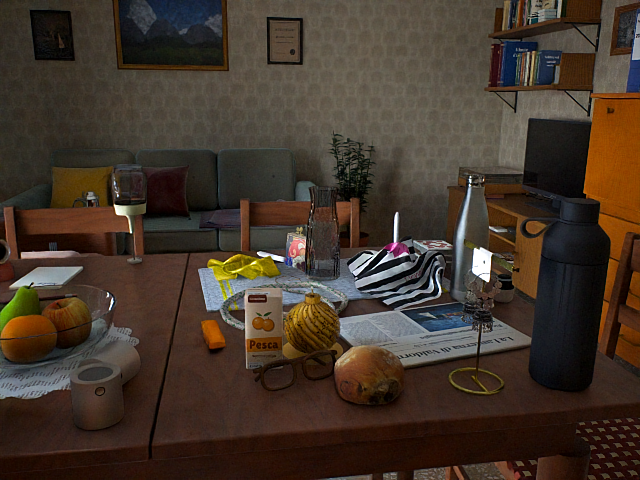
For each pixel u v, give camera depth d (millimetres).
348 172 4207
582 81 3206
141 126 3896
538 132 3411
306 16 3893
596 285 777
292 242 1376
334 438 723
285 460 785
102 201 3511
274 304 846
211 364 889
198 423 728
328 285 1255
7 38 3636
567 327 792
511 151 4166
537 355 831
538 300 824
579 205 769
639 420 1322
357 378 767
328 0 3891
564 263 776
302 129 4076
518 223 3201
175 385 824
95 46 3729
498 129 4312
